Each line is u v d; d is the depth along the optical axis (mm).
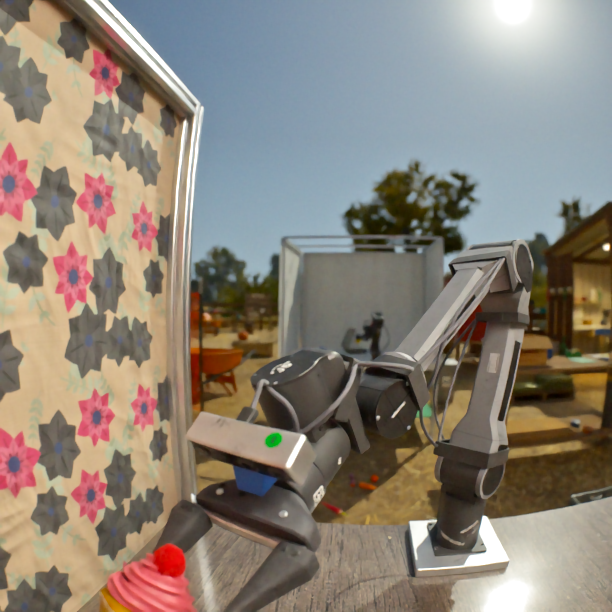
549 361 2484
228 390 4844
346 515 1945
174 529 234
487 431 439
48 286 320
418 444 3081
